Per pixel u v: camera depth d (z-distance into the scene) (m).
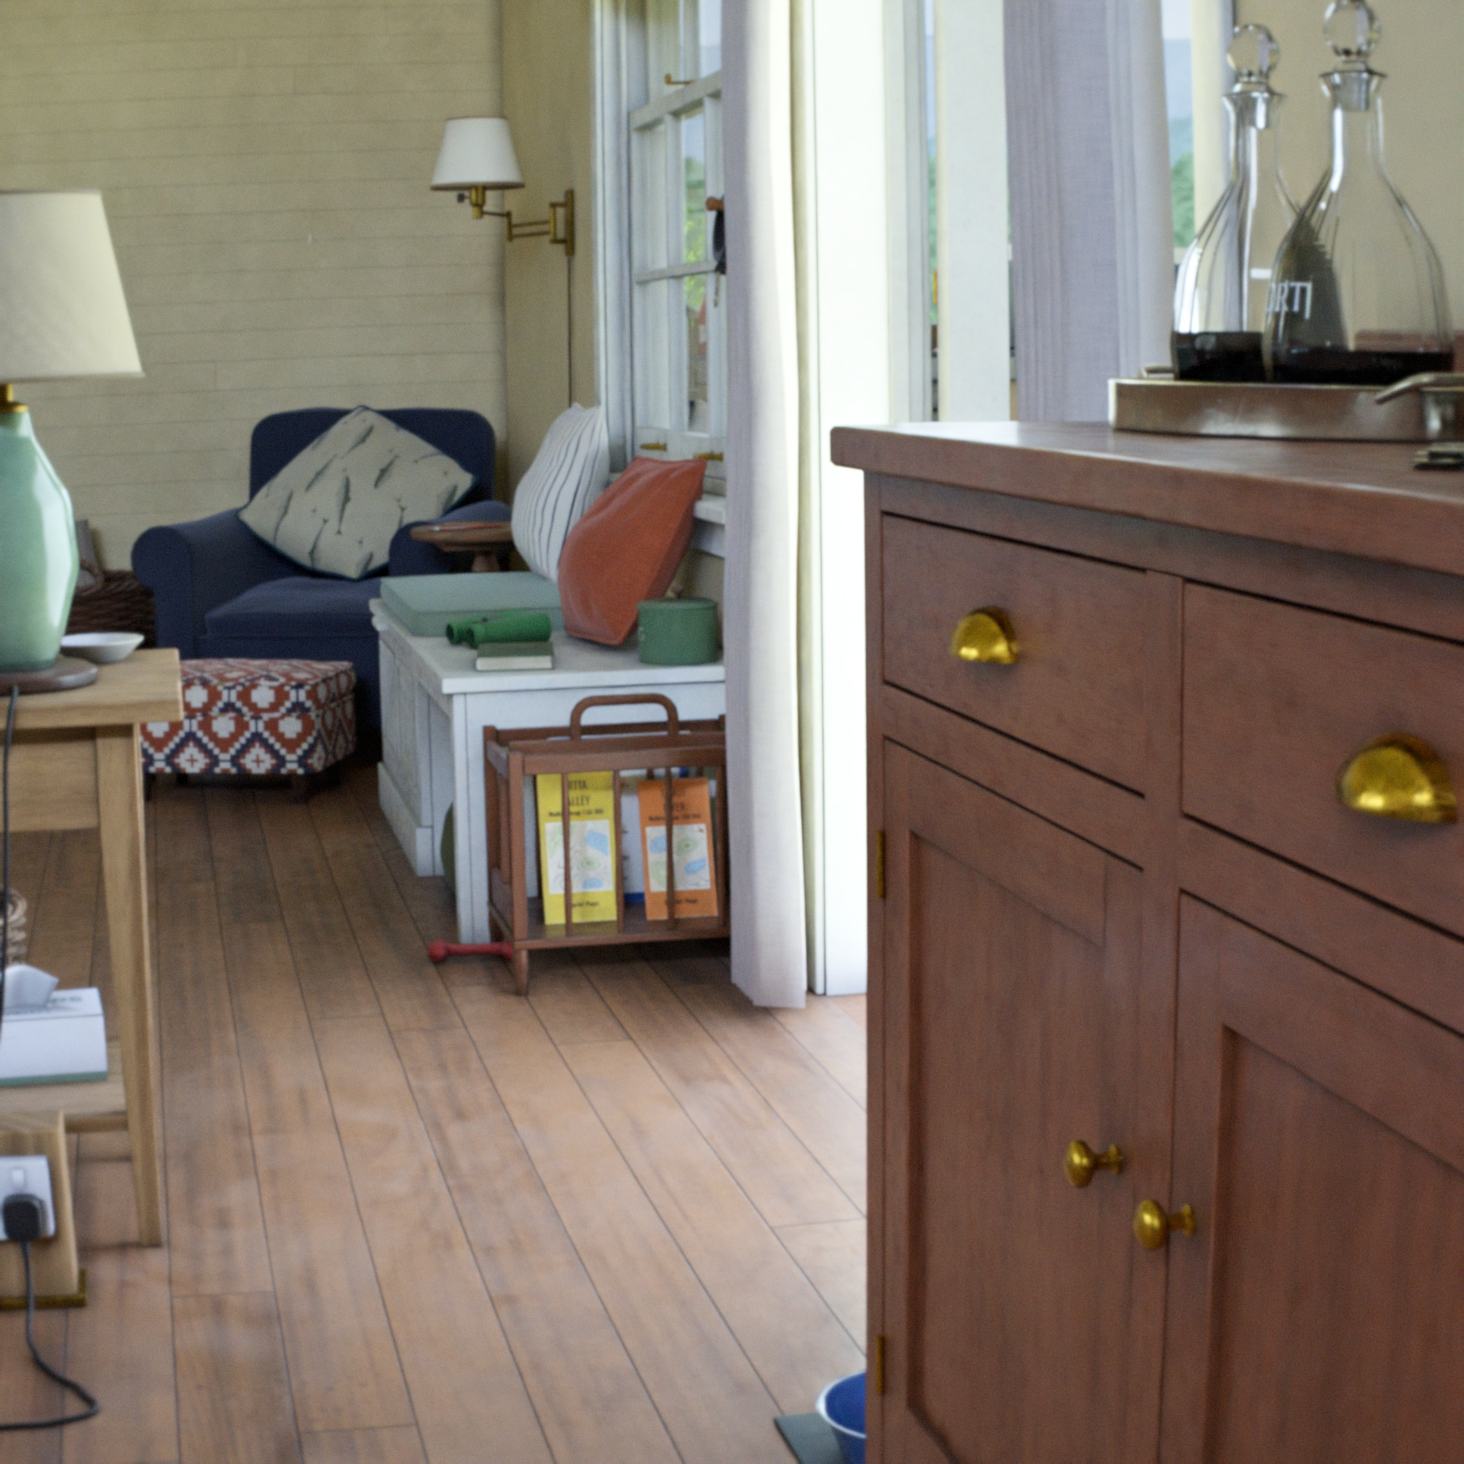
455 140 5.419
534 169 6.059
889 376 3.580
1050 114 2.211
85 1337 2.378
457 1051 3.417
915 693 1.706
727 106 3.428
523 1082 3.269
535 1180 2.875
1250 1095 1.198
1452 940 0.978
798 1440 2.144
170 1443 2.137
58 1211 2.447
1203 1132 1.235
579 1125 3.083
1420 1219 1.026
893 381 3.570
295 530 6.015
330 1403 2.236
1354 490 1.003
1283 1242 1.163
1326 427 1.447
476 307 6.638
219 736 5.274
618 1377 2.302
